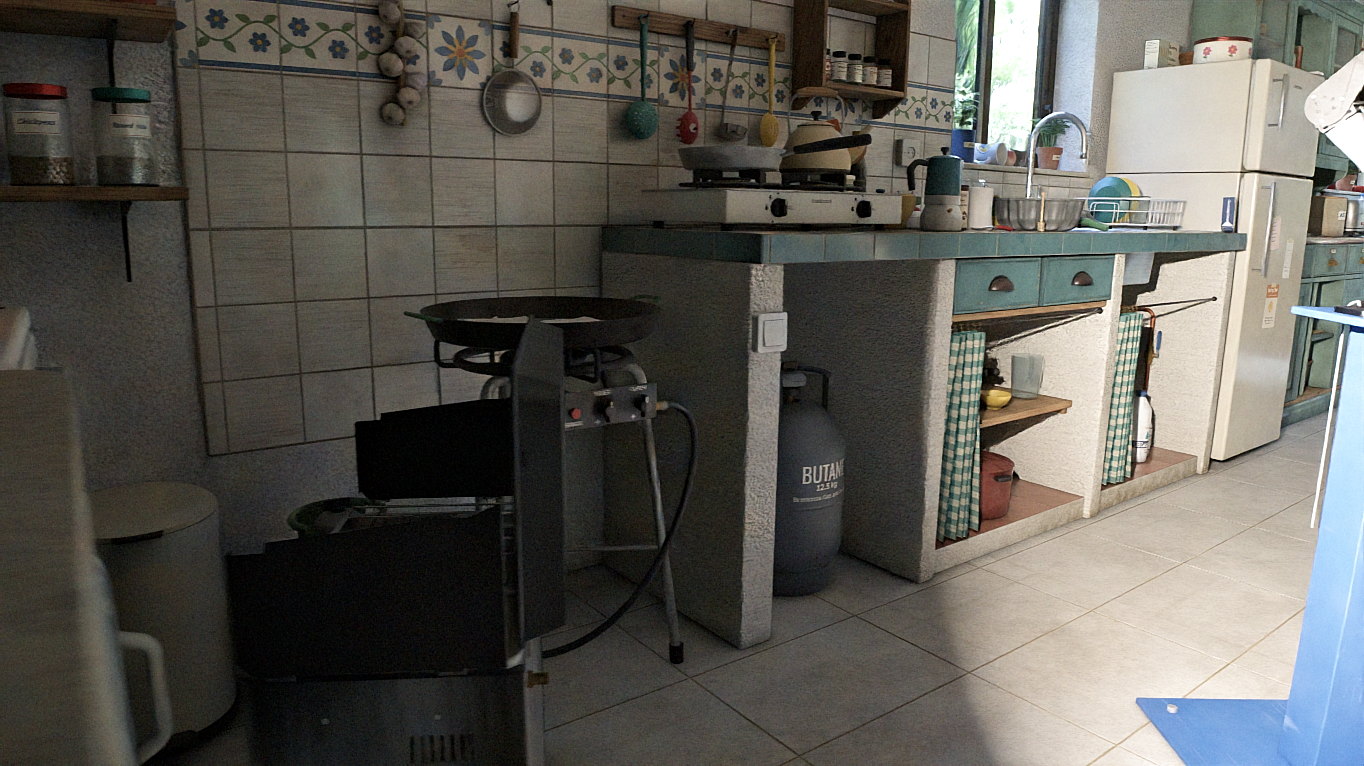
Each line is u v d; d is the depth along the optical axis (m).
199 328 1.715
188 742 1.476
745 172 2.009
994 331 2.987
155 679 0.887
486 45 1.966
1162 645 1.945
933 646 1.949
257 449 1.820
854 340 2.375
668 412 2.059
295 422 1.856
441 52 1.909
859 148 2.200
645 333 1.642
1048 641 1.970
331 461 1.927
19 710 0.109
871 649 1.936
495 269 2.070
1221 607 2.133
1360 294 4.449
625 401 1.511
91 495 1.522
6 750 0.100
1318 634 1.424
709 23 2.290
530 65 2.037
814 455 2.114
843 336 2.407
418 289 1.968
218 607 1.578
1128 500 2.954
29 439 0.239
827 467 2.136
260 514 1.854
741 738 1.602
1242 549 2.511
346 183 1.838
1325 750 1.407
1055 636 1.993
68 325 1.590
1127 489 2.942
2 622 0.132
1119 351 2.709
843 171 2.153
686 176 2.349
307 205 1.799
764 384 1.836
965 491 2.318
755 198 1.898
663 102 2.268
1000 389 2.934
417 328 1.982
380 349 1.939
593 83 2.141
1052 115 3.009
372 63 1.827
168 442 1.725
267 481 1.851
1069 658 1.892
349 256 1.867
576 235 2.183
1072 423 2.783
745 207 1.885
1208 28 3.782
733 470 1.880
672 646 1.862
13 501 0.188
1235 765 1.484
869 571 2.362
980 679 1.808
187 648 1.506
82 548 0.164
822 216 2.024
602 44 2.137
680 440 2.031
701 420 1.956
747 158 1.940
